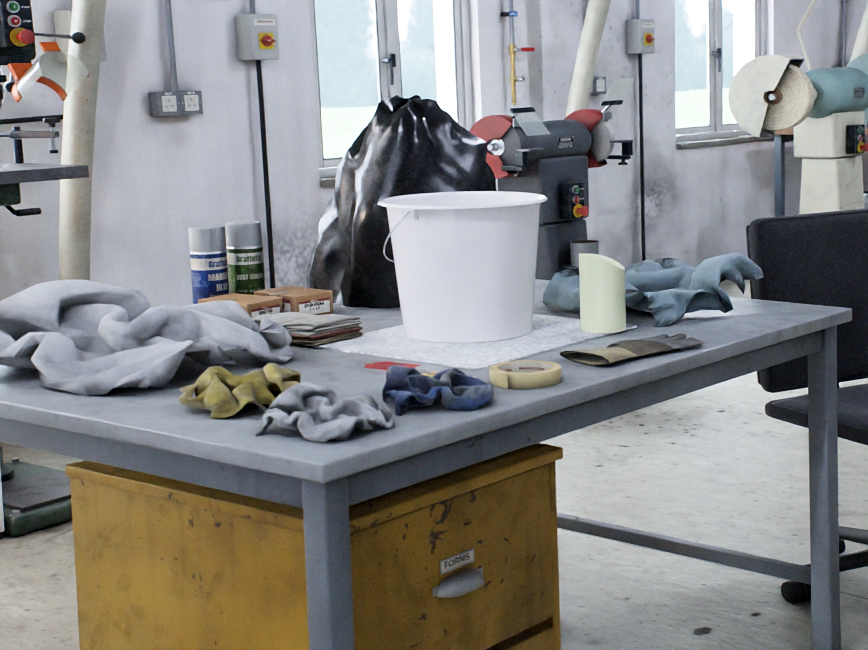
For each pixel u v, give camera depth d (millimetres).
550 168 4924
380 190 2850
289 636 1980
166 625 2138
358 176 2896
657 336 2498
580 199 4986
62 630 3138
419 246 2474
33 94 4761
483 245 2458
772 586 3271
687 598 3208
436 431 1934
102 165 4967
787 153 8366
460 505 2090
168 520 2104
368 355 2435
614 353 2327
